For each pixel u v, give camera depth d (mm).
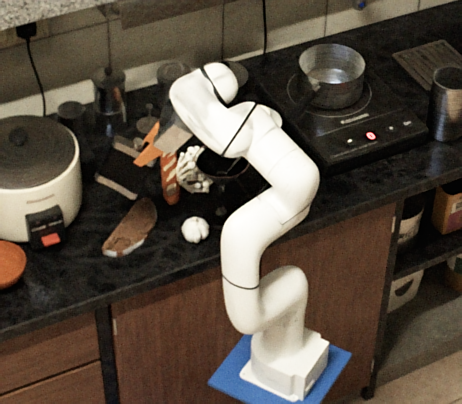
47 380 2298
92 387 2389
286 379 2171
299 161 1916
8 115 2560
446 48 3006
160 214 2410
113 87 2500
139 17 2350
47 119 2348
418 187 2591
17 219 2221
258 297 1981
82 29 2545
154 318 2374
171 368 2506
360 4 2883
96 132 2597
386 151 2609
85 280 2234
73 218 2328
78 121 2531
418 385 3162
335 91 2623
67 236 2324
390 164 2624
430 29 3084
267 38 2889
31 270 2236
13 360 2202
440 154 2672
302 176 1906
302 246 2517
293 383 2182
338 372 2271
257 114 1944
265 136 1926
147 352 2426
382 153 2606
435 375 3197
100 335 2323
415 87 2869
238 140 1901
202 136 1921
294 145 1940
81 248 2302
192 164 2425
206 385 2618
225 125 1898
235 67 2735
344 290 2707
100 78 2510
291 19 2898
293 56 2918
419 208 2885
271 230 1933
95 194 2434
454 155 2675
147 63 2712
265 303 2035
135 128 2624
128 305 2304
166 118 2026
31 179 2196
